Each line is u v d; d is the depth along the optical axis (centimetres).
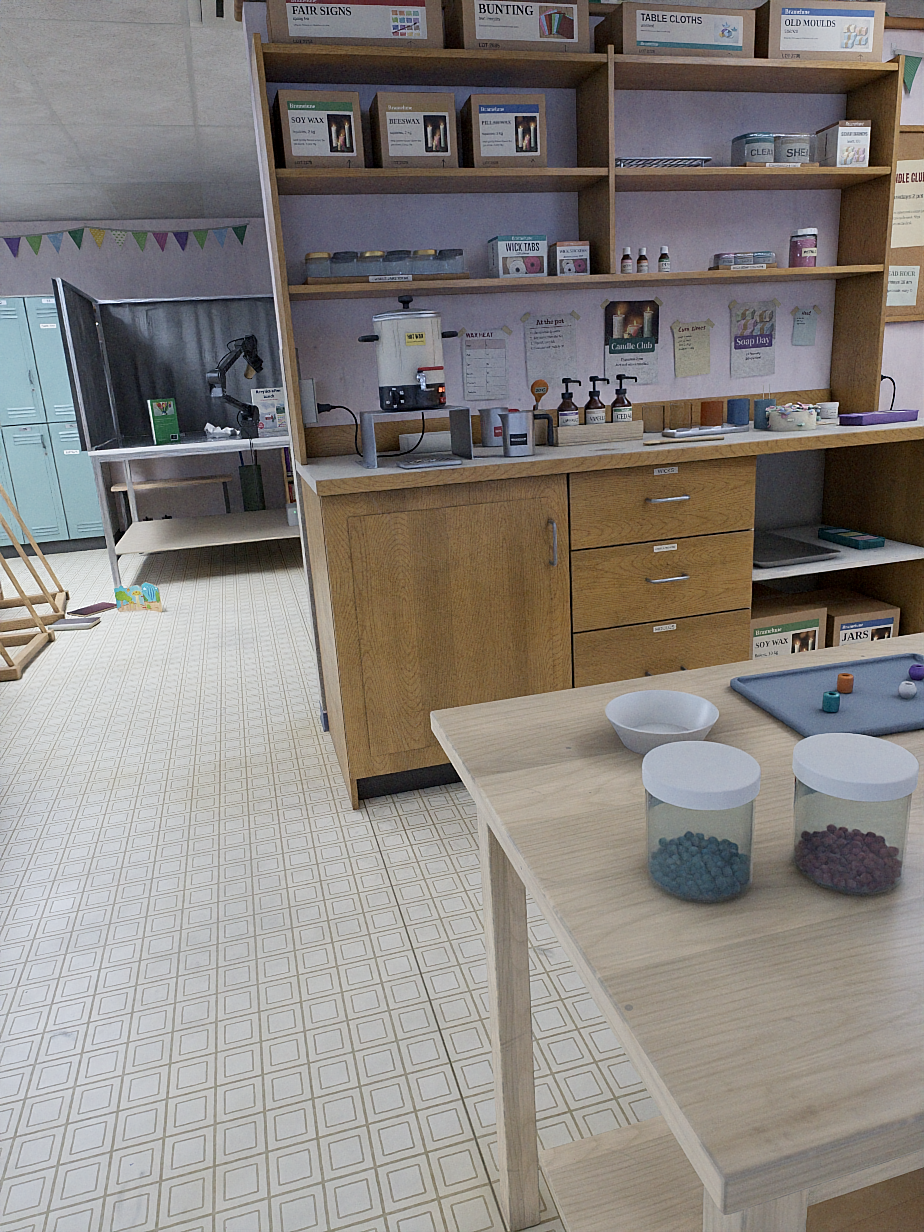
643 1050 49.4
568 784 81.0
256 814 229.8
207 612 438.2
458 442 233.4
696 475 228.0
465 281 234.5
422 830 216.6
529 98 230.0
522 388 269.8
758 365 288.9
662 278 249.1
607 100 232.4
